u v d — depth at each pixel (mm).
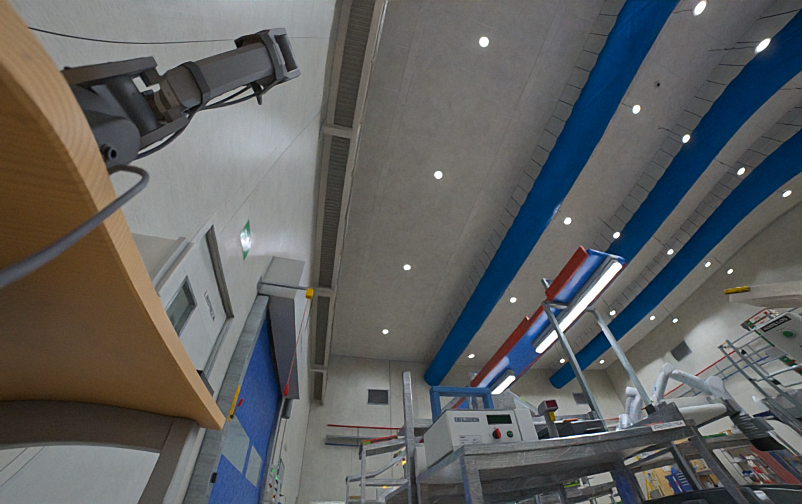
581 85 7548
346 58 4789
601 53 6213
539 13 6296
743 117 6674
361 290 12749
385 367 16440
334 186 6520
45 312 240
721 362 12812
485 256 11894
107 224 185
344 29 4271
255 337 2568
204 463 1671
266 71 370
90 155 160
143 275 240
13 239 180
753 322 3953
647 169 9465
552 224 10980
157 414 430
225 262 1966
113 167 186
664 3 4988
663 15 5129
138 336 274
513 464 819
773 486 1144
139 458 1135
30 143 138
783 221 11190
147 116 257
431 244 11292
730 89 6698
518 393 17322
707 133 7289
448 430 977
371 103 7733
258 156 2251
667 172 8584
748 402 9105
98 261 202
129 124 212
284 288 3025
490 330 15532
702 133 7410
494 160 9108
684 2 6046
